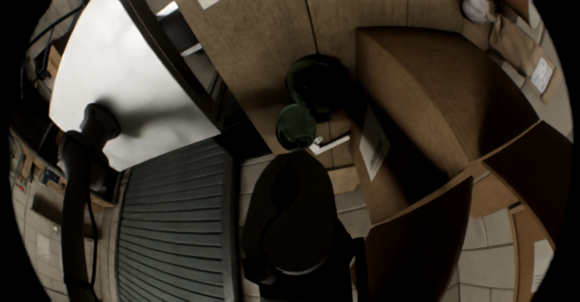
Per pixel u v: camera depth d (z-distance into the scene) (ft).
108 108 0.593
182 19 1.623
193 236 2.706
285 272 0.258
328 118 1.040
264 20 0.510
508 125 0.181
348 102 0.928
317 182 0.399
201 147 3.919
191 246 2.599
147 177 4.059
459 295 1.050
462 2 0.283
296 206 0.357
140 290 2.111
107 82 0.470
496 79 0.256
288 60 0.677
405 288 0.219
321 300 0.215
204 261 2.392
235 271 2.267
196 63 3.030
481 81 0.271
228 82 0.730
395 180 0.573
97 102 0.525
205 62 3.066
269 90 0.807
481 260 0.861
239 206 3.037
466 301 0.793
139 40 0.396
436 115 0.281
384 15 0.488
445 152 0.271
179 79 0.640
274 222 0.335
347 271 0.276
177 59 0.632
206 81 3.481
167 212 3.167
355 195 2.595
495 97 0.230
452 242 0.166
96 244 0.326
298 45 0.619
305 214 0.336
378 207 0.822
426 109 0.314
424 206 0.356
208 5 0.411
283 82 0.776
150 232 2.984
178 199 3.278
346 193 2.656
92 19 0.185
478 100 0.246
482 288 0.611
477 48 0.364
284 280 0.265
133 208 3.586
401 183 0.523
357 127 0.972
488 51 0.469
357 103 0.856
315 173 0.429
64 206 0.233
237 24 0.506
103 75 0.428
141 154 1.021
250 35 0.555
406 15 0.473
